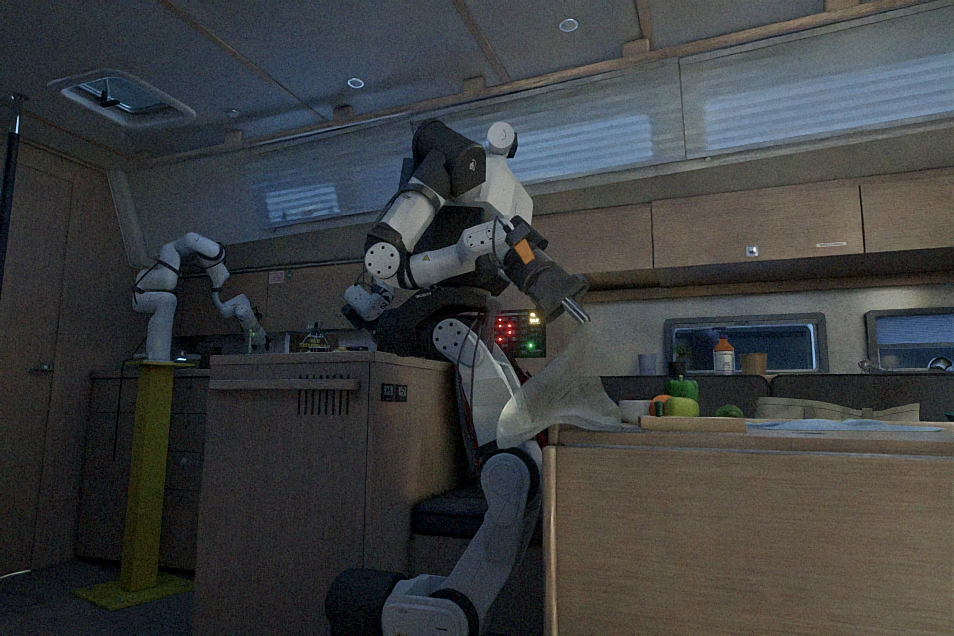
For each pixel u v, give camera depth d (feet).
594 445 3.269
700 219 7.571
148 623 6.967
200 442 9.083
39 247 9.402
